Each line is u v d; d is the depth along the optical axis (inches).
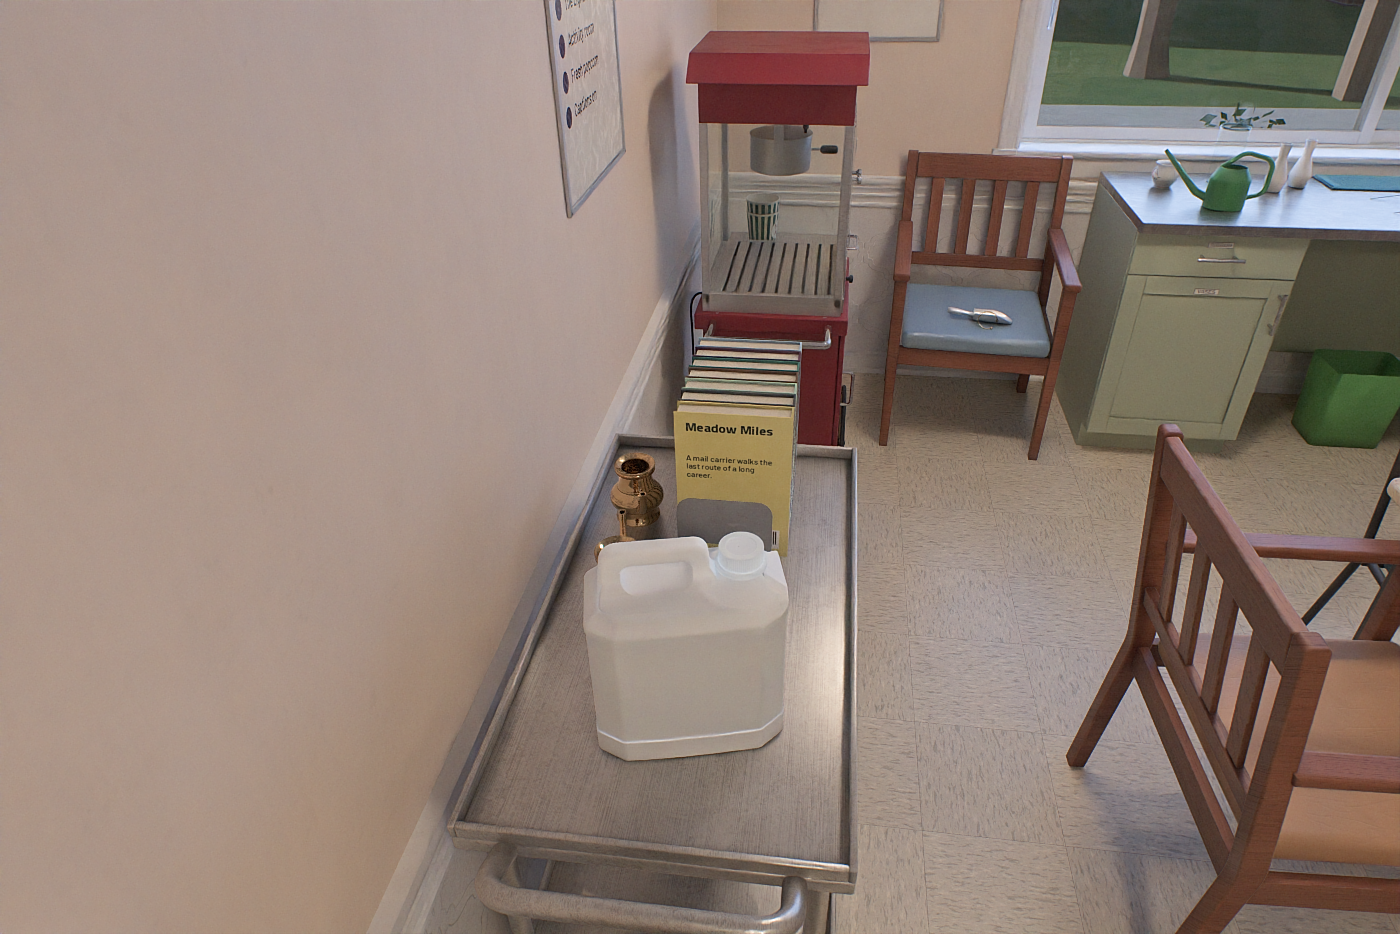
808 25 119.88
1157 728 68.65
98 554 21.99
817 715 41.29
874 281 138.56
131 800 23.60
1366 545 66.33
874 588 102.60
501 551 50.44
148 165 22.80
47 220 19.97
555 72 53.79
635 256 80.04
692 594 36.02
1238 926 69.31
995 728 85.62
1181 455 59.69
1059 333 113.51
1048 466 123.20
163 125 23.22
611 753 39.38
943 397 139.76
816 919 37.68
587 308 65.20
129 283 22.42
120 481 22.54
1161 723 67.97
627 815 37.01
